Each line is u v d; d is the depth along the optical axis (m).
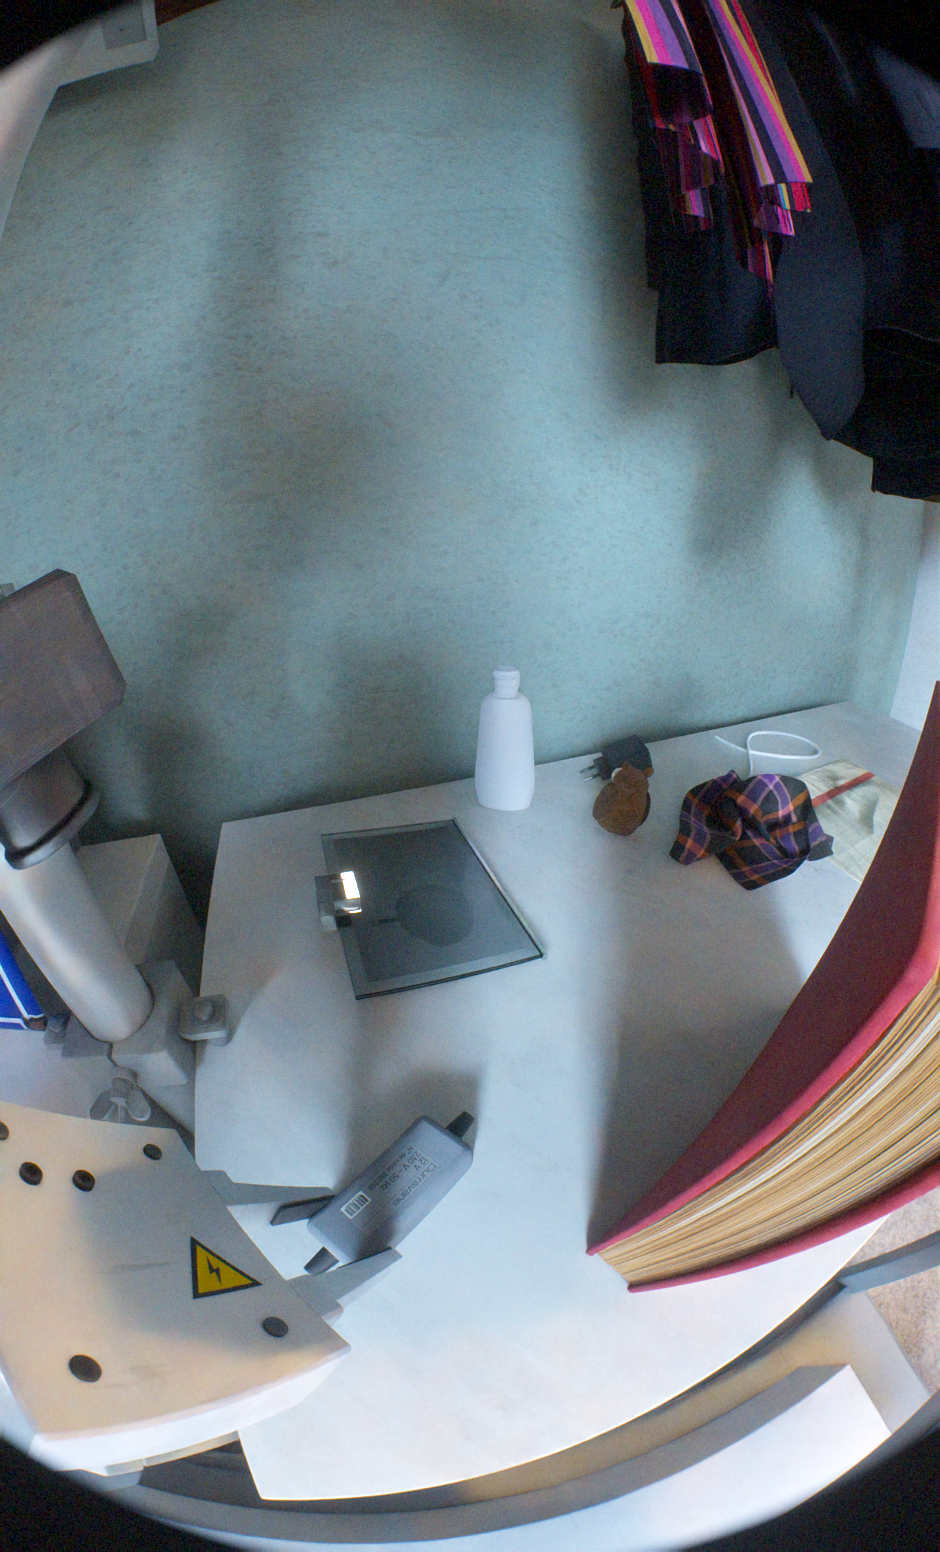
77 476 0.291
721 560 0.567
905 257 0.094
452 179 0.256
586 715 0.590
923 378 0.272
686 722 0.662
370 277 0.299
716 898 0.318
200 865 0.491
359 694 0.480
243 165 0.187
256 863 0.372
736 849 0.367
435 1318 0.096
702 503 0.520
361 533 0.414
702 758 0.533
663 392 0.439
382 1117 0.186
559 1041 0.225
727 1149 0.061
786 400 0.491
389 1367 0.074
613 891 0.336
